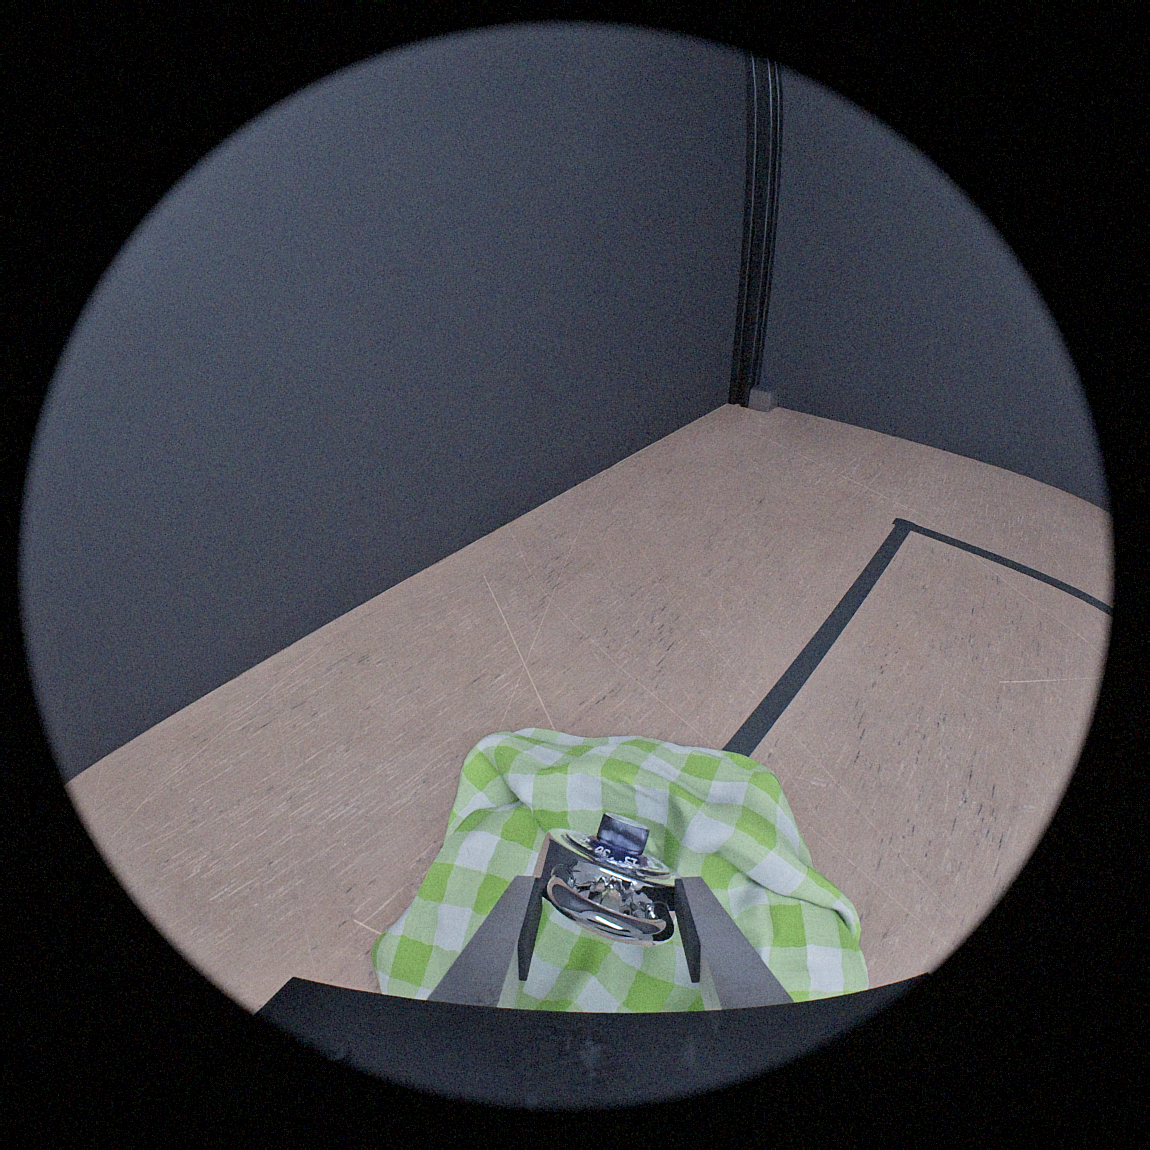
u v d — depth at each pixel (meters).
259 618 0.416
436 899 0.230
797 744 0.327
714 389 0.808
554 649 0.419
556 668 0.402
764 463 0.664
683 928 0.115
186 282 0.280
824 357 0.730
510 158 0.399
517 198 0.423
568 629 0.437
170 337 0.287
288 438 0.375
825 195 0.605
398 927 0.225
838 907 0.199
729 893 0.221
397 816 0.309
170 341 0.288
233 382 0.329
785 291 0.721
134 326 0.268
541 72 0.375
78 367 0.250
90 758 0.339
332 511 0.427
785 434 0.737
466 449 0.504
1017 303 0.497
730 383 0.834
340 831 0.302
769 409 0.811
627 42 0.411
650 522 0.568
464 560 0.537
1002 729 0.311
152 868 0.276
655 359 0.664
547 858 0.142
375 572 0.486
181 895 0.263
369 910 0.262
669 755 0.284
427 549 0.520
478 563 0.530
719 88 0.527
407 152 0.340
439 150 0.355
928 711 0.334
